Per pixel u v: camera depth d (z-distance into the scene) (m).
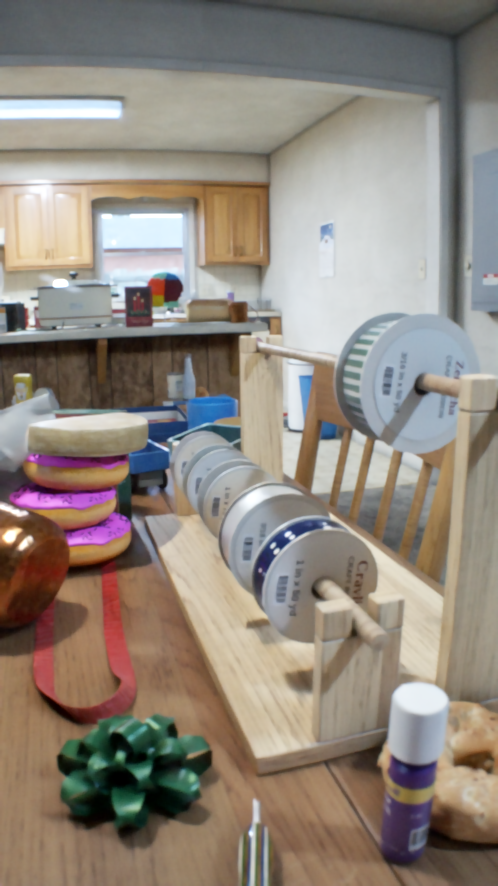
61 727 0.375
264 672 0.412
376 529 0.813
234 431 0.820
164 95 4.042
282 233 5.747
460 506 0.332
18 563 0.449
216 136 5.180
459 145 3.116
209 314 3.029
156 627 0.502
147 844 0.285
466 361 0.404
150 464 0.844
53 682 0.423
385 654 0.337
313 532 0.370
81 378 2.911
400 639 0.337
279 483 0.463
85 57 2.570
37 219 5.467
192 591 0.534
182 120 4.666
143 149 5.556
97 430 0.569
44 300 2.812
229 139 5.292
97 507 0.599
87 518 0.592
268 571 0.368
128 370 2.962
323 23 2.815
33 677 0.430
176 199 6.063
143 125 4.762
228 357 3.078
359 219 4.290
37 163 5.343
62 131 4.793
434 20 2.814
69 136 4.959
